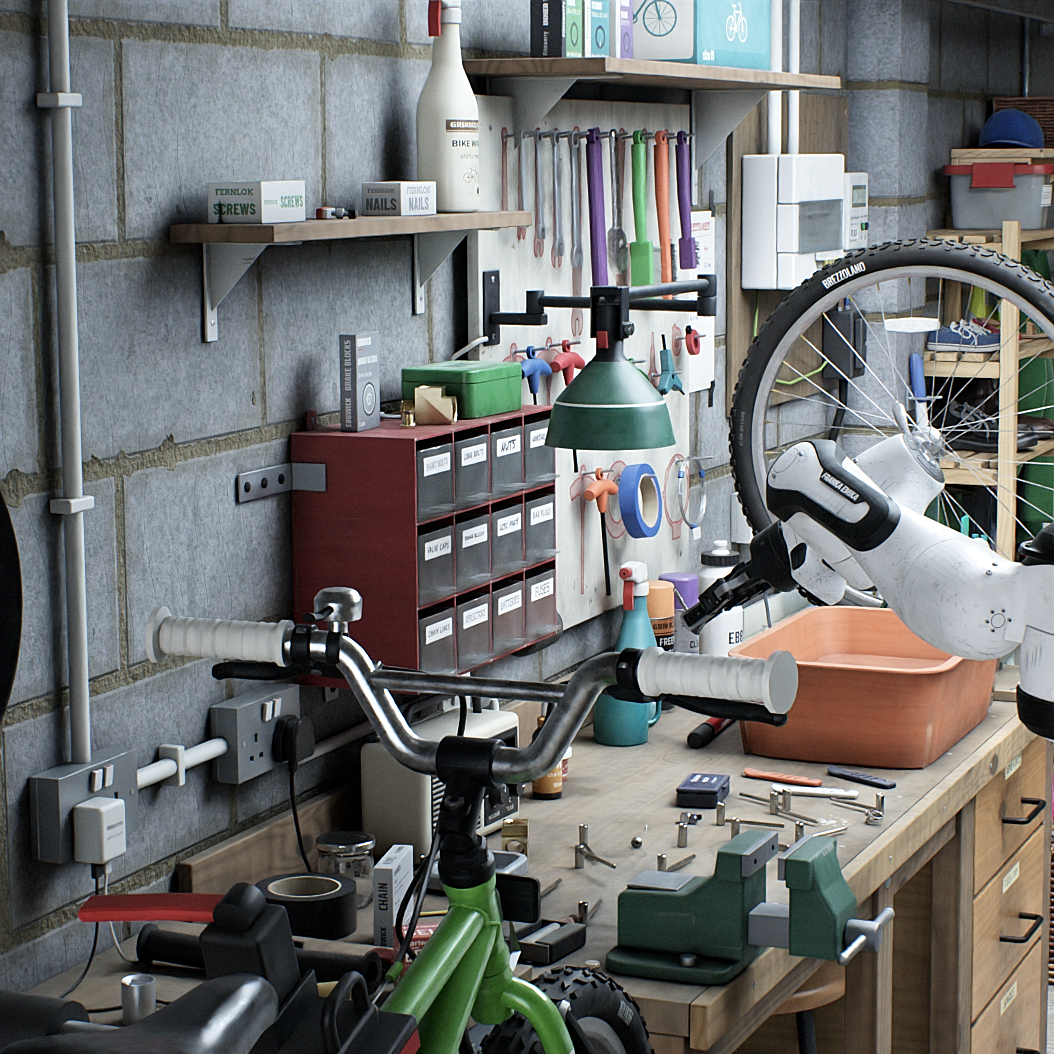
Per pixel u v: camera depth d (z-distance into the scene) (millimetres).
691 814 3322
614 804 3429
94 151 2632
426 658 3122
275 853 3013
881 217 5074
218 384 2885
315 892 2918
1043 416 6280
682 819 3327
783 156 4428
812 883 2659
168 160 2764
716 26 3743
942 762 3653
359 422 3046
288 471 3032
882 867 3212
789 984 2992
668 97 4154
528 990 1834
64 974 2632
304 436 3030
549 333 3647
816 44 4869
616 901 2982
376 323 3237
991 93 6169
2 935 2550
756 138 4530
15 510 2535
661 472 4093
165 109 2754
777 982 2831
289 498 3050
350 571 3029
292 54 3004
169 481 2798
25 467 2547
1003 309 5235
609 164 3825
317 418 3105
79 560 2599
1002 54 6252
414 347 3340
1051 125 6038
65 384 2573
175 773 2794
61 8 2523
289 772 3083
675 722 3923
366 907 2965
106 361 2672
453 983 1777
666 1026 2636
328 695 3153
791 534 2856
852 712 3611
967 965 3773
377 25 3199
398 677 1808
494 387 3226
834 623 4055
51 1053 1368
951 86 5816
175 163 2778
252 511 2970
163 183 2757
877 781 3512
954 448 5503
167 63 2753
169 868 2839
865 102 5057
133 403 2724
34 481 2563
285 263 3013
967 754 3701
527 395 3585
